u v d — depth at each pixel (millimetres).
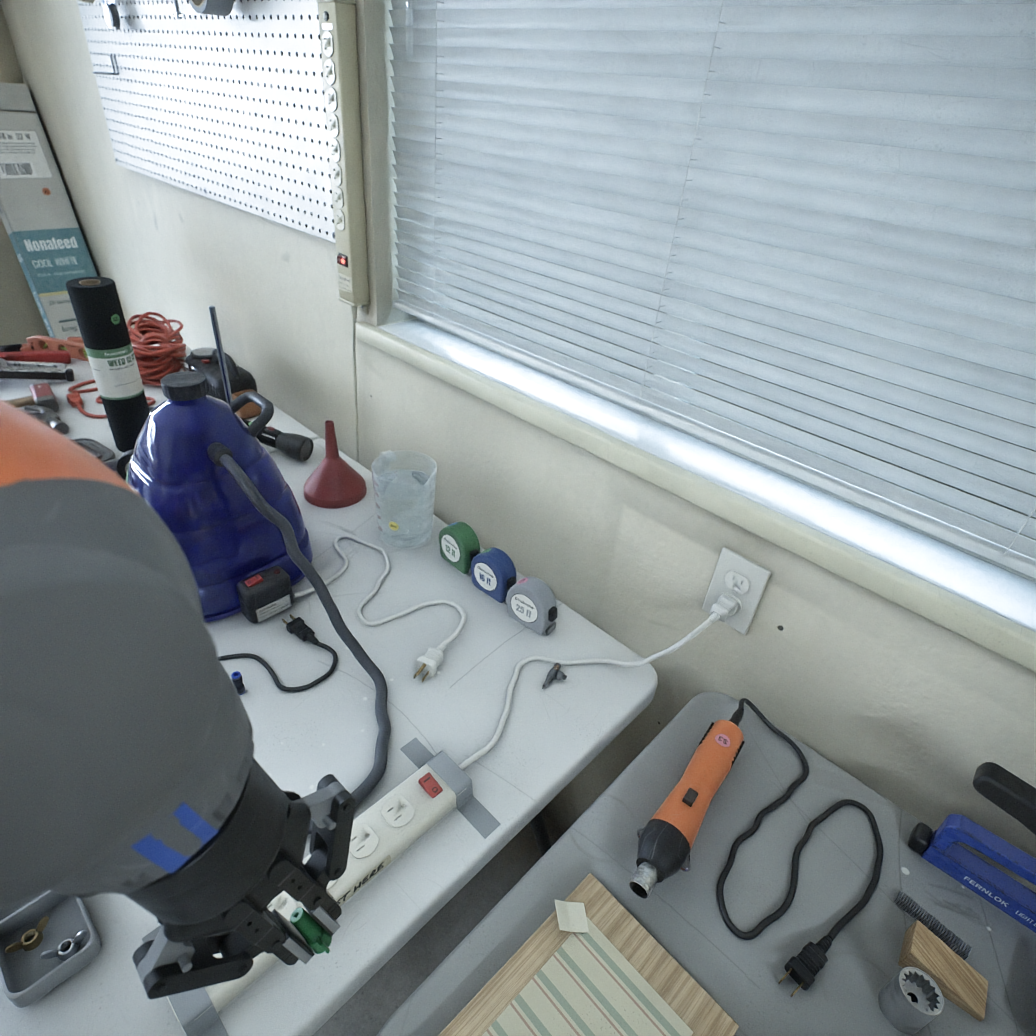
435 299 1162
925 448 681
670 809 654
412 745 760
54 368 1500
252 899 337
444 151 1012
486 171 963
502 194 961
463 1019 527
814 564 770
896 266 641
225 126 1327
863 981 589
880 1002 574
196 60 1313
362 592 979
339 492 1157
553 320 984
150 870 245
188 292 1861
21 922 566
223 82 1271
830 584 764
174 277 1896
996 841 643
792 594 806
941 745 739
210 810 256
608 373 937
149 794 189
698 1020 539
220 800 260
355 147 1068
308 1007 540
